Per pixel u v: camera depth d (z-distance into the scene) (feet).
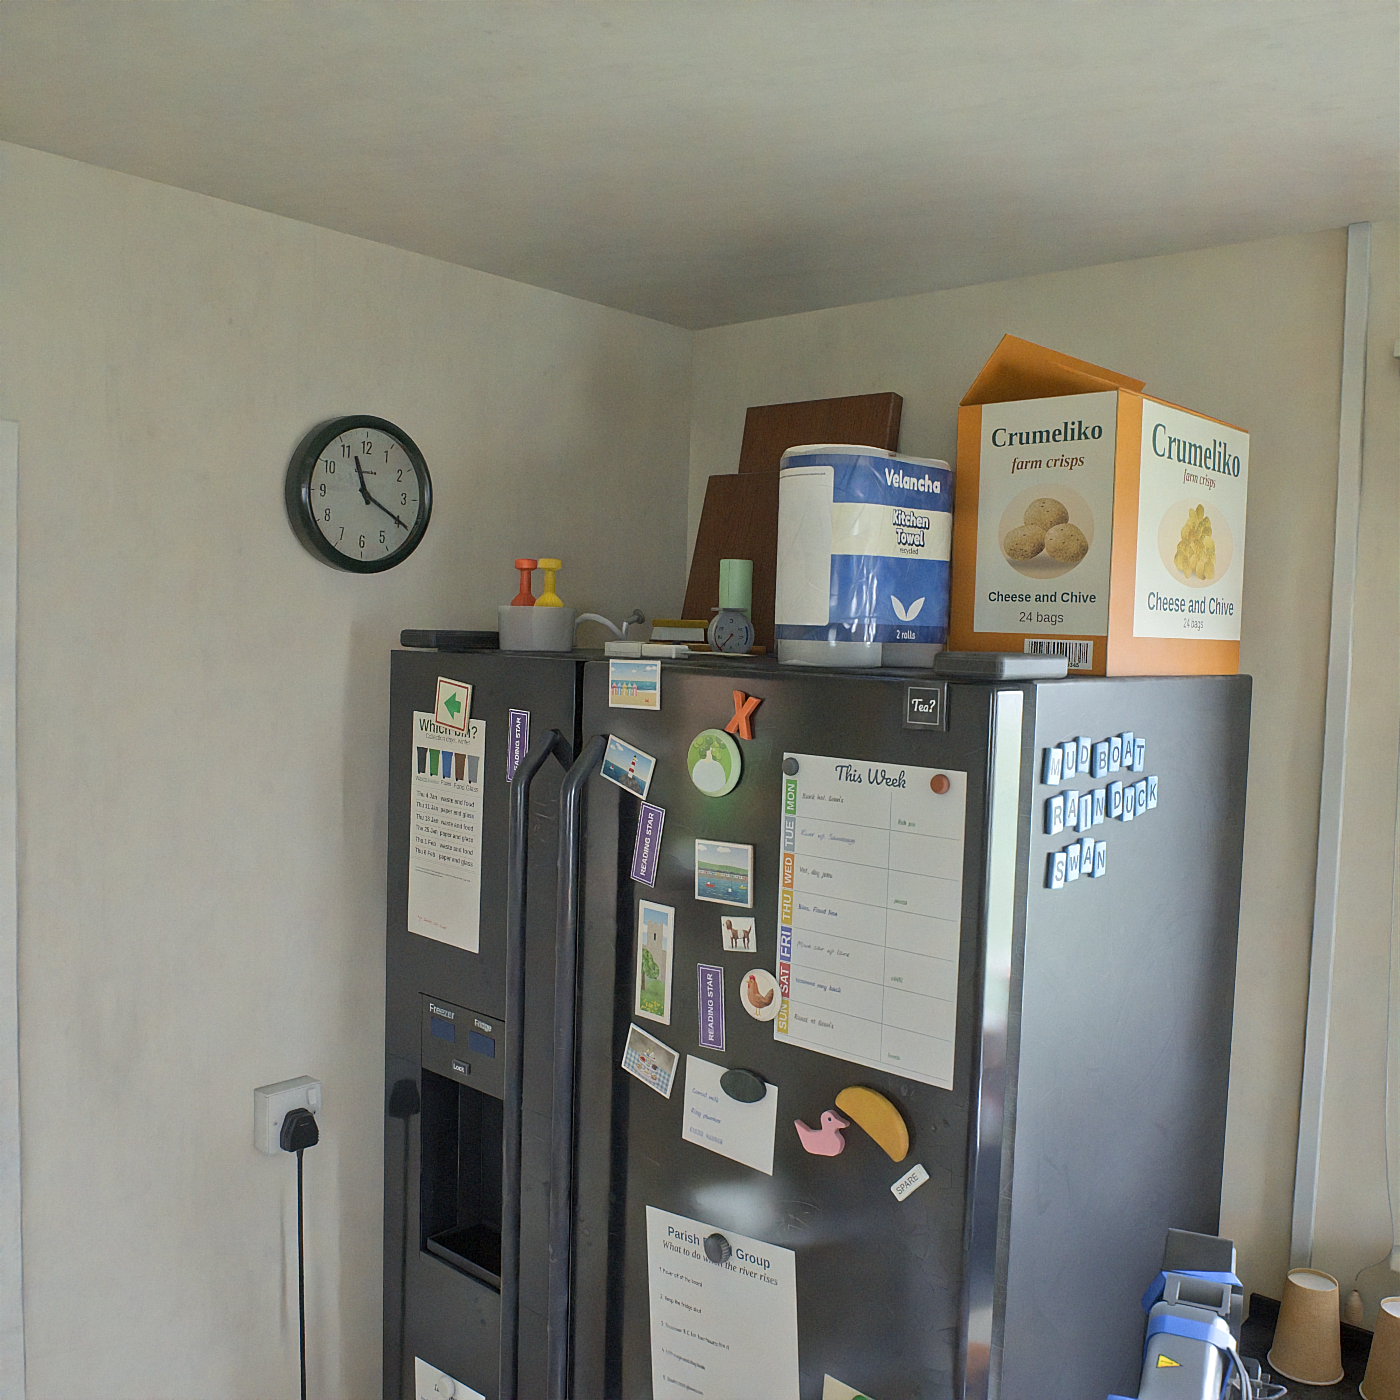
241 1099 5.798
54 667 5.076
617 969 4.897
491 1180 5.956
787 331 7.295
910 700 4.003
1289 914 5.573
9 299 4.861
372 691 6.205
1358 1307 5.285
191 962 5.583
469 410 6.540
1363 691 5.360
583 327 7.088
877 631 4.651
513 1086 5.029
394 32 3.855
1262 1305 5.622
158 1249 5.532
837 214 5.474
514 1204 5.058
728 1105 4.544
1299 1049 5.553
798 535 4.634
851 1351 4.220
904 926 4.055
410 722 5.713
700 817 4.607
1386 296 5.262
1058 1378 4.492
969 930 3.907
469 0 3.641
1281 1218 5.609
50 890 5.112
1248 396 5.642
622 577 7.428
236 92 4.328
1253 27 3.630
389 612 6.252
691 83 4.177
